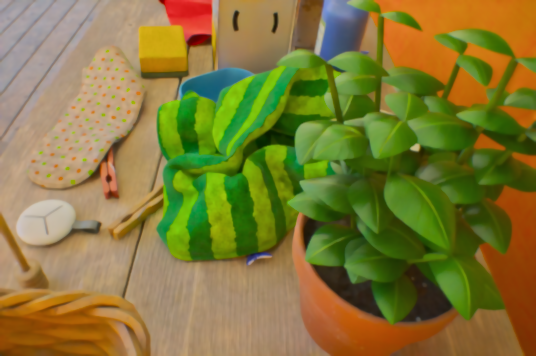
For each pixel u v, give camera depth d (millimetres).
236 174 348
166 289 325
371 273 196
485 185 182
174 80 546
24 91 1971
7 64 2135
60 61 2191
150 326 302
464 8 624
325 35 387
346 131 172
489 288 167
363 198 181
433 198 156
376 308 239
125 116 467
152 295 320
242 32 486
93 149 412
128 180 408
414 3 818
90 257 341
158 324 304
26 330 235
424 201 154
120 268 336
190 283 330
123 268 336
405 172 227
